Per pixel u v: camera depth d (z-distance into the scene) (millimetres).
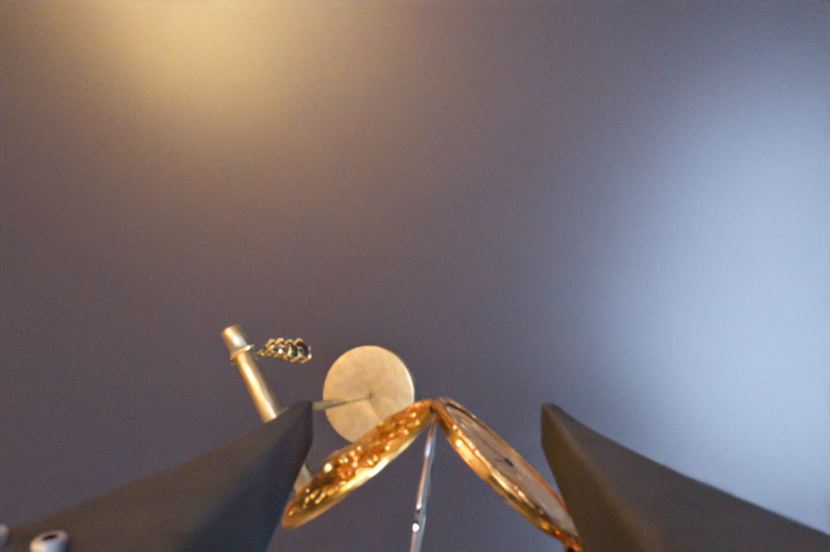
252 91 323
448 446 270
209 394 304
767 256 247
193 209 323
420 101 297
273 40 324
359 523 275
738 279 249
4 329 343
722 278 250
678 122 264
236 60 329
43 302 339
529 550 255
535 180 276
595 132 273
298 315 298
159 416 310
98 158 343
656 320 255
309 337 295
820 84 252
